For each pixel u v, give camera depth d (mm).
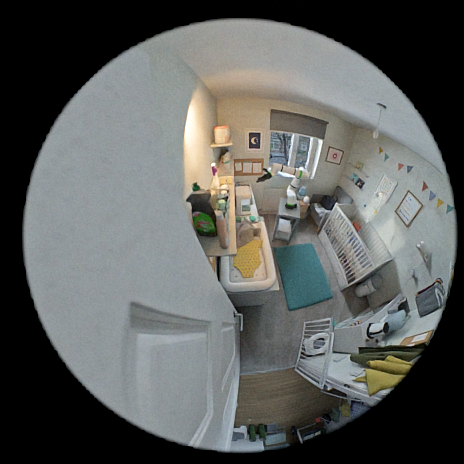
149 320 72
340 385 265
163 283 92
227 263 1053
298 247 2223
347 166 1759
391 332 424
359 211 1656
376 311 864
